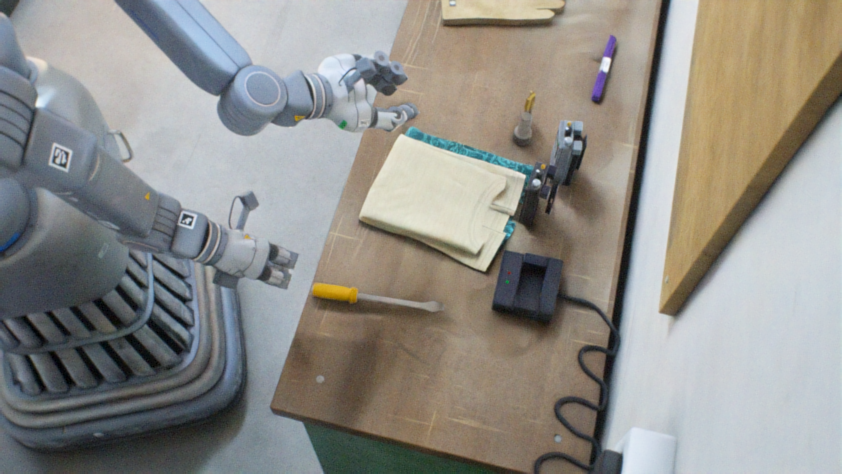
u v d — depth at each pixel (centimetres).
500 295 129.2
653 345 104.8
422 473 146.7
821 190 59.0
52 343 161.0
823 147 60.6
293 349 127.9
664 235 114.3
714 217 80.3
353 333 129.2
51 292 136.2
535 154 144.8
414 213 136.4
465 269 134.5
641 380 107.3
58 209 125.2
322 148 232.8
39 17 253.0
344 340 128.7
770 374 60.8
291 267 118.6
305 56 247.6
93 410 179.5
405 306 131.4
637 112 149.2
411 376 126.2
